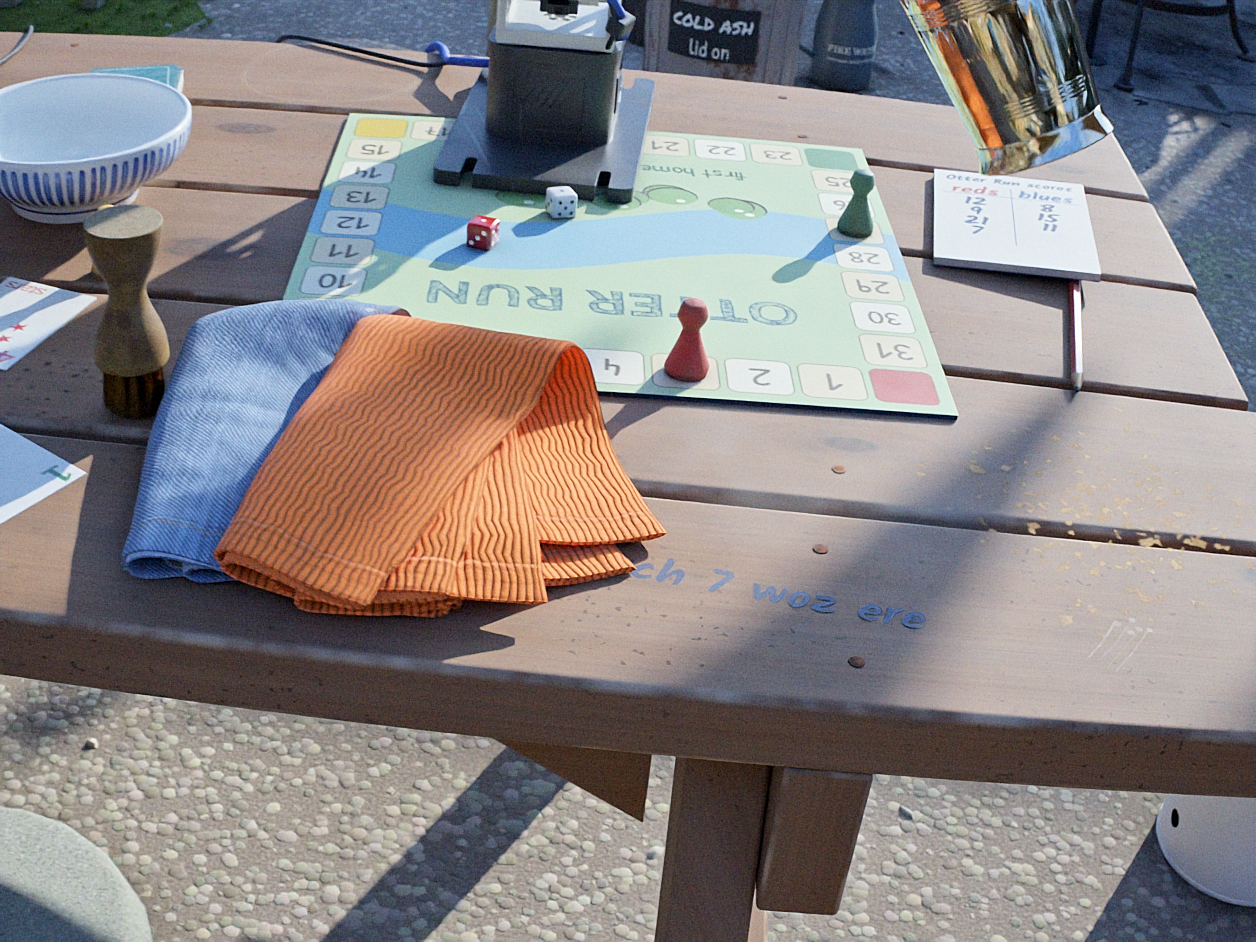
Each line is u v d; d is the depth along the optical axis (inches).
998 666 26.79
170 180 40.34
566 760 44.90
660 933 30.53
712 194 41.51
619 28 40.14
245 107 45.13
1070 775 26.25
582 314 35.54
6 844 55.60
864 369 34.54
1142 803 65.91
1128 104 140.46
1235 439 33.74
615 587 27.82
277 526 26.37
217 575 26.89
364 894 58.99
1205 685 26.69
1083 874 62.31
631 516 29.12
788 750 26.25
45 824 57.10
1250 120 141.44
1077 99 24.24
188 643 25.87
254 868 59.49
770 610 27.62
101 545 27.56
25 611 25.92
